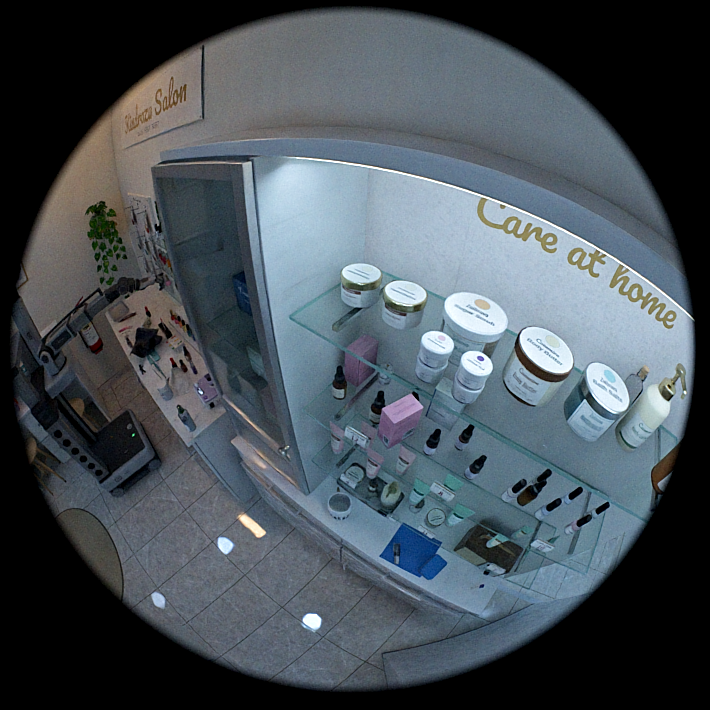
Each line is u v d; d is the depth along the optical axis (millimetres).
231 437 1381
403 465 787
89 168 1306
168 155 454
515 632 721
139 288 1260
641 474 406
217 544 1530
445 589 774
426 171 220
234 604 1242
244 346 1008
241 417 953
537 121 278
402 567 846
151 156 1029
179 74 592
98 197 1523
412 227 518
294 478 1093
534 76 228
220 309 852
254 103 549
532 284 428
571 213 162
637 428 281
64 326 1036
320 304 583
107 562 1186
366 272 511
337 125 484
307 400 713
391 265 597
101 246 1579
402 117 405
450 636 1113
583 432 328
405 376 752
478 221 432
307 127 450
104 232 1560
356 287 492
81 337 1829
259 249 404
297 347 586
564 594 1154
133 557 1299
